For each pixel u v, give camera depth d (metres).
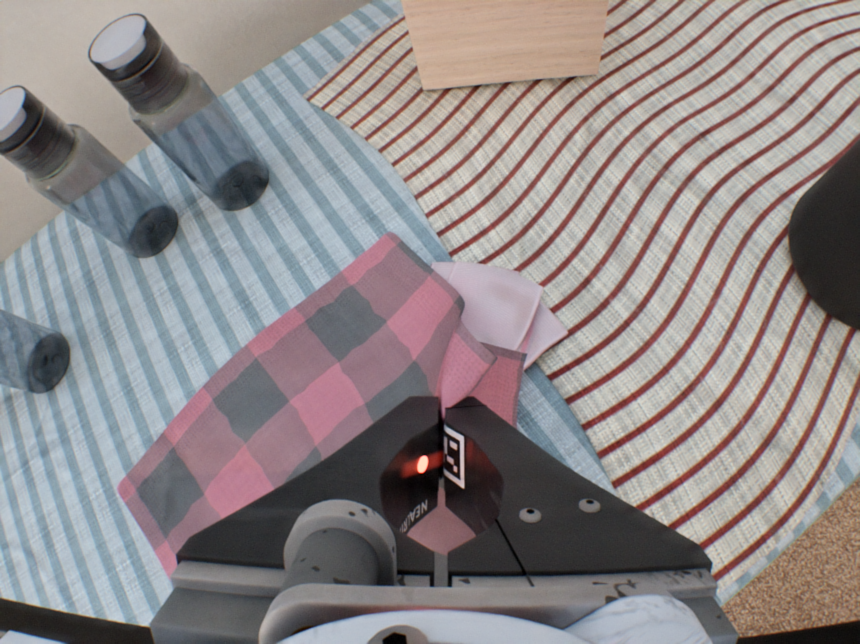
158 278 0.239
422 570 0.071
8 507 0.210
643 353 0.186
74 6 0.302
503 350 0.176
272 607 0.051
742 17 0.236
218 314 0.225
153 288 0.237
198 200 0.252
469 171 0.227
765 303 0.184
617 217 0.208
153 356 0.224
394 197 0.231
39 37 0.302
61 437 0.218
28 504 0.208
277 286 0.225
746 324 0.183
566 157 0.222
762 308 0.184
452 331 0.162
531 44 0.216
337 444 0.179
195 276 0.235
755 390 0.174
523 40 0.214
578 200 0.214
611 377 0.185
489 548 0.076
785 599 0.822
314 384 0.203
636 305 0.193
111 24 0.162
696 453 0.170
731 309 0.186
